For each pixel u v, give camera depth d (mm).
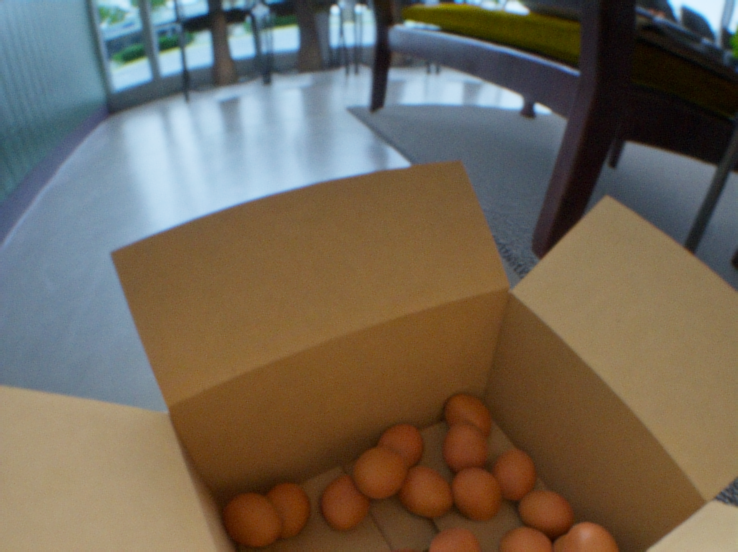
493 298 368
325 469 467
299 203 291
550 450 430
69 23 831
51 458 208
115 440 251
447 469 471
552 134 1087
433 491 413
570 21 405
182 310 285
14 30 494
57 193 976
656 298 290
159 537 233
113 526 215
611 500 377
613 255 308
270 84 1542
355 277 320
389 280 329
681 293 276
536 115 1220
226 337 301
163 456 273
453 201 328
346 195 300
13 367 579
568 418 384
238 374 311
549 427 415
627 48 309
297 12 1212
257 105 1279
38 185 982
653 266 288
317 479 465
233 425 350
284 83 1533
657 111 400
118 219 799
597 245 315
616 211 300
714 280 258
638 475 333
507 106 1300
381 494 398
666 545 250
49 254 756
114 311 623
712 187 472
